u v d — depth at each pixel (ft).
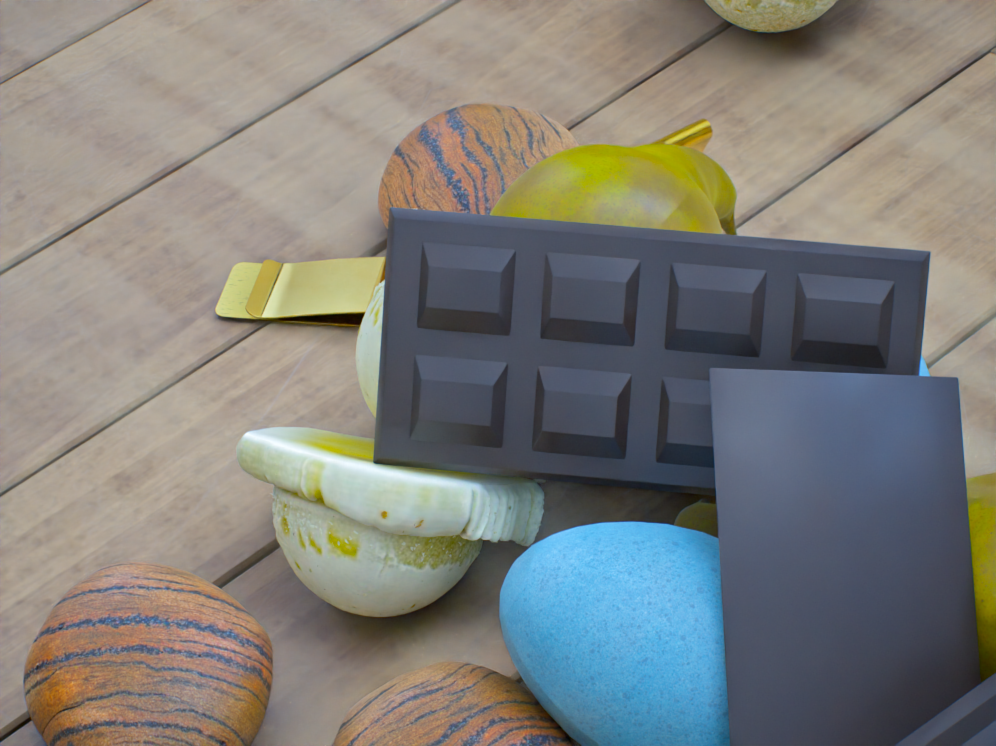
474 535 2.197
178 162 2.829
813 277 2.118
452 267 2.148
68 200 2.792
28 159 2.853
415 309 2.169
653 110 2.821
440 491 2.164
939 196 2.671
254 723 2.150
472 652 2.266
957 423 2.073
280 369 2.561
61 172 2.830
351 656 2.275
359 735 2.062
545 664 2.017
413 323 2.171
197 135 2.859
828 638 1.999
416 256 2.163
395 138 2.824
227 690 2.129
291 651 2.285
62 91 2.943
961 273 2.580
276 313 2.608
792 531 2.008
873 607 2.016
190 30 3.011
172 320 2.631
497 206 2.234
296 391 2.536
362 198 2.751
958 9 2.910
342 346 2.579
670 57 2.892
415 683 2.089
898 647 2.016
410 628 2.293
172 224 2.746
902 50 2.863
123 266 2.701
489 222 2.154
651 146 2.384
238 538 2.394
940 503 2.053
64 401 2.554
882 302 2.103
